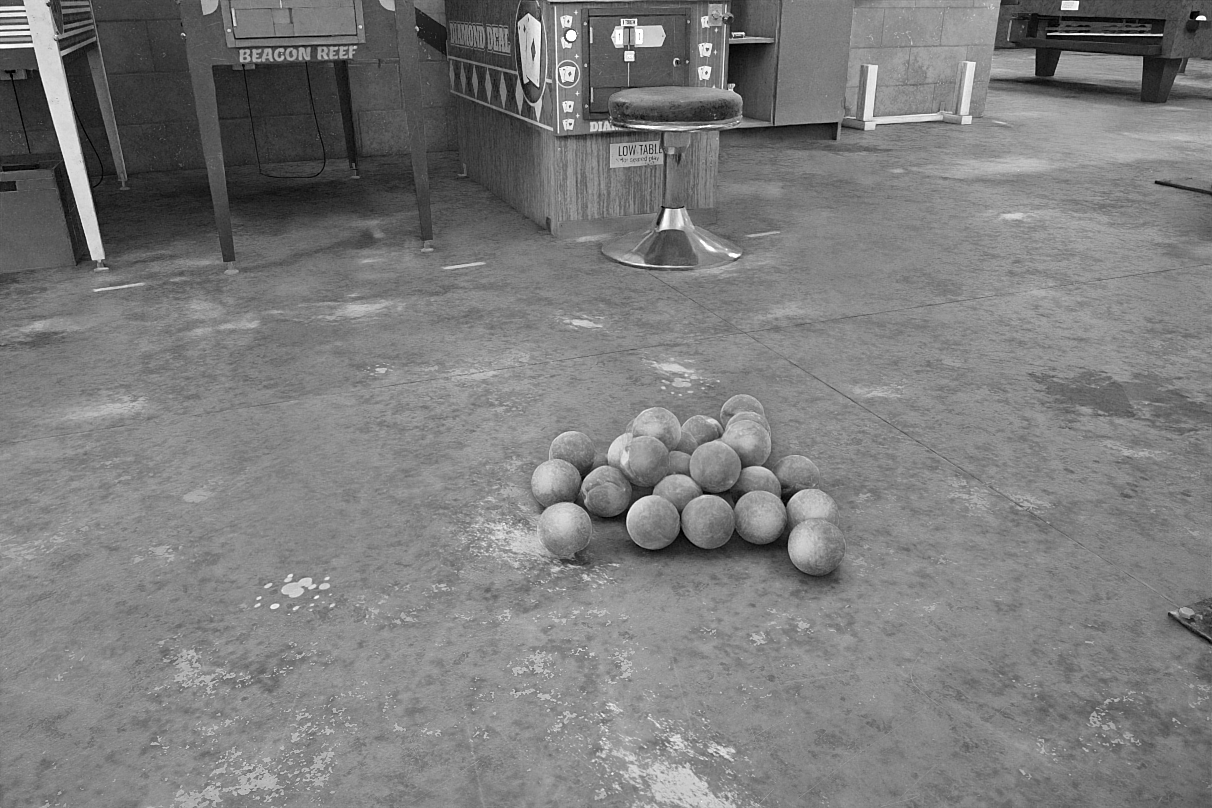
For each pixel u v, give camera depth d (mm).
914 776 862
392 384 1745
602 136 2699
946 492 1353
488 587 1146
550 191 2774
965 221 2949
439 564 1193
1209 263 2485
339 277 2411
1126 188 3442
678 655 1025
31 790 851
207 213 3147
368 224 2967
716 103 2311
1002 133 4795
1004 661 1009
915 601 1112
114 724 930
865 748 895
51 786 856
